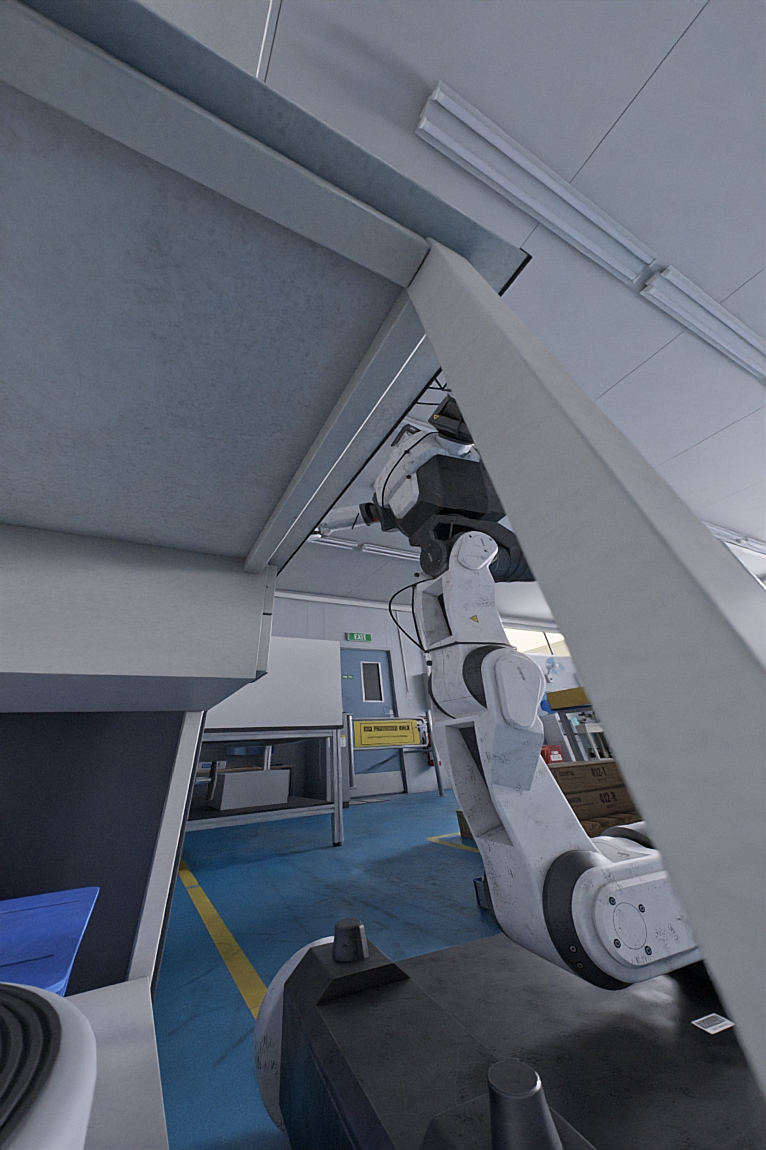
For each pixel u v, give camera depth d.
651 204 1.662
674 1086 0.342
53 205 0.228
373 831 2.309
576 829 0.527
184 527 0.546
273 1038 0.498
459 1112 0.288
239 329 0.300
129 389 0.342
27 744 0.716
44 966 0.348
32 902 0.523
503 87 1.343
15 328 0.290
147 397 0.351
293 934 1.024
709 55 1.305
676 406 2.691
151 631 0.507
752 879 0.056
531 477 0.114
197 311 0.286
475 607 0.734
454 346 0.178
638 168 1.554
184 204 0.231
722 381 2.521
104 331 0.296
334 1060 0.376
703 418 2.808
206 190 0.226
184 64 0.185
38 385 0.334
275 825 2.726
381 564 4.693
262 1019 0.514
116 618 0.499
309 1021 0.438
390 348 0.293
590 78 1.336
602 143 1.483
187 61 0.184
